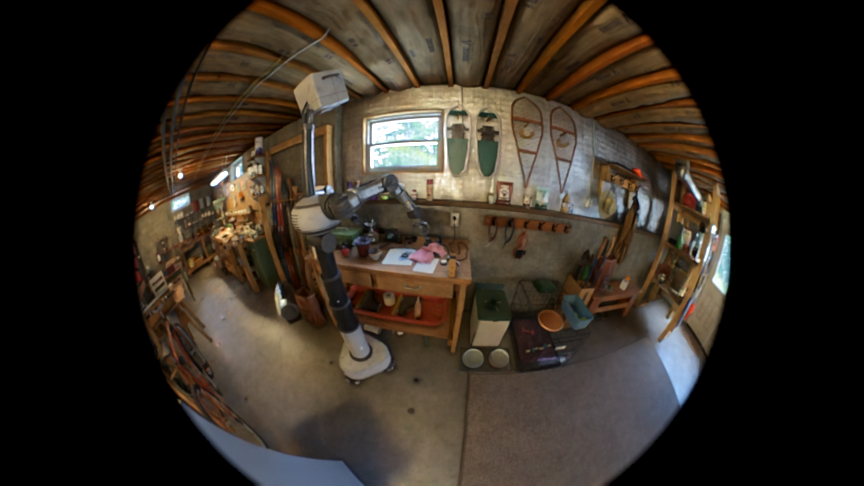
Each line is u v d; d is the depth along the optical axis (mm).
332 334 1447
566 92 774
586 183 1225
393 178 725
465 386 1054
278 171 1466
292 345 1186
